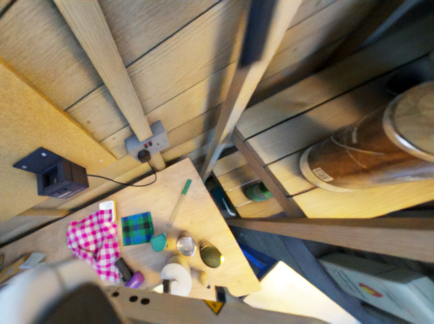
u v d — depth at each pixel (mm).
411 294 603
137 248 580
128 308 98
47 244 752
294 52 346
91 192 689
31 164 293
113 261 595
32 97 189
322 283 971
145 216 603
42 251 752
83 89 253
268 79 401
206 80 329
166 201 589
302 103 370
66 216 767
